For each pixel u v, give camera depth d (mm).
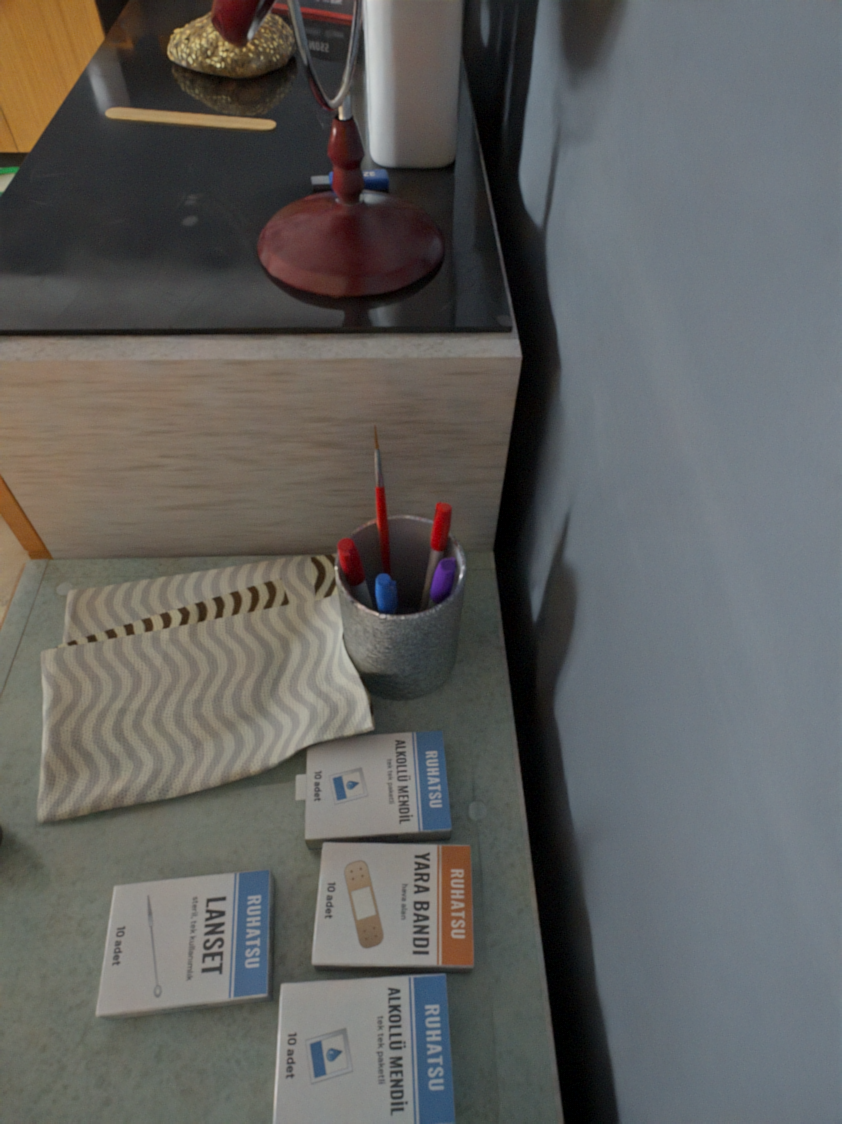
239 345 440
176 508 533
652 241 283
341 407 464
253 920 389
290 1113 339
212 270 479
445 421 477
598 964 383
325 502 534
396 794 433
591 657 385
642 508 301
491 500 540
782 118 188
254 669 500
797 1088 190
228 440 483
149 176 558
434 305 459
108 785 444
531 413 539
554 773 483
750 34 204
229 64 661
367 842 429
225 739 468
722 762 231
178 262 484
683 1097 269
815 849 180
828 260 170
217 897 396
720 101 223
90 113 626
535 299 516
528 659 572
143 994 368
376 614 411
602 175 348
